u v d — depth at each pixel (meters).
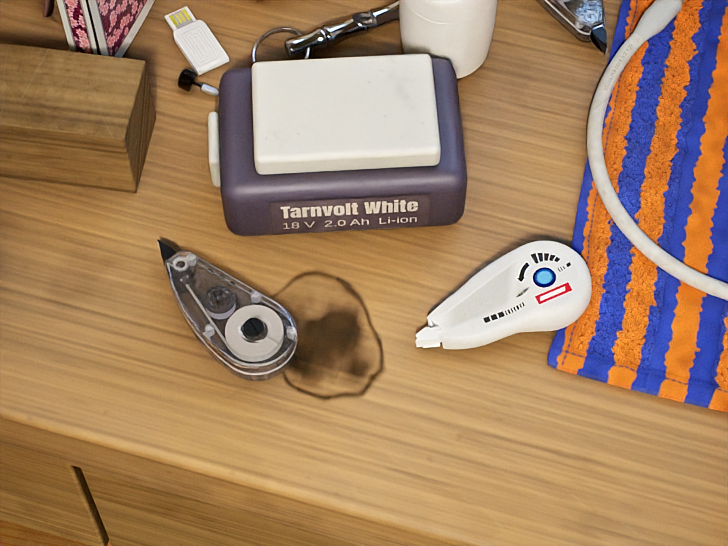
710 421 0.674
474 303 0.686
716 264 0.708
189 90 0.758
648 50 0.768
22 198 0.732
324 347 0.692
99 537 0.828
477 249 0.717
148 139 0.742
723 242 0.713
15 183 0.736
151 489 0.741
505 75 0.766
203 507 0.741
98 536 0.826
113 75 0.712
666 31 0.773
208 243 0.719
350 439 0.671
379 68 0.703
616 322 0.693
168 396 0.681
